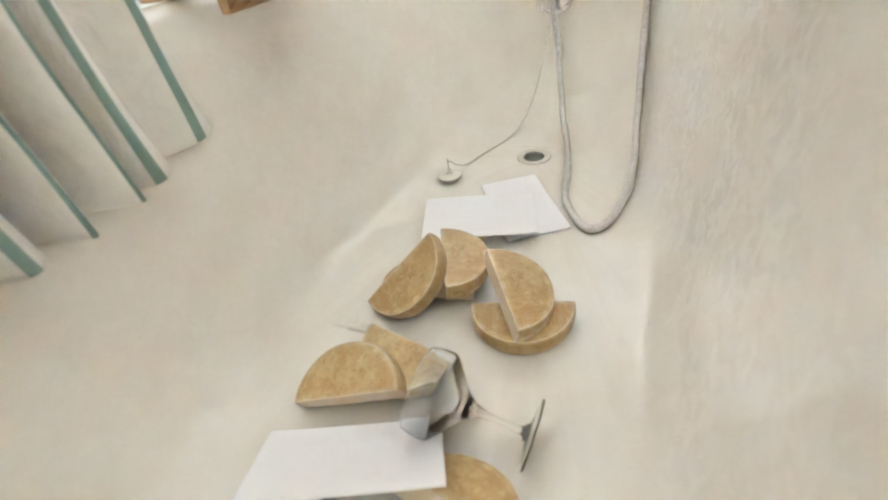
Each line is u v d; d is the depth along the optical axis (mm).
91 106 379
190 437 497
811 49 320
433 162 962
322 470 416
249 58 587
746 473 262
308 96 692
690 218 578
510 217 733
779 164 336
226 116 561
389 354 511
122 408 446
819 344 221
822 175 264
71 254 409
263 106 614
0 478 349
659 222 681
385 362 498
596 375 514
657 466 403
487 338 558
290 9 644
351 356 520
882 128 212
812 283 245
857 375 183
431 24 921
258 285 616
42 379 385
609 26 917
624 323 566
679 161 690
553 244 709
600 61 956
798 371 236
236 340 576
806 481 198
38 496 371
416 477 400
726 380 340
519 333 515
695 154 622
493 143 1010
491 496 380
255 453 496
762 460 247
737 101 485
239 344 579
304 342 617
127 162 414
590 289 621
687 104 694
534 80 1035
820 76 296
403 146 919
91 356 423
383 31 829
